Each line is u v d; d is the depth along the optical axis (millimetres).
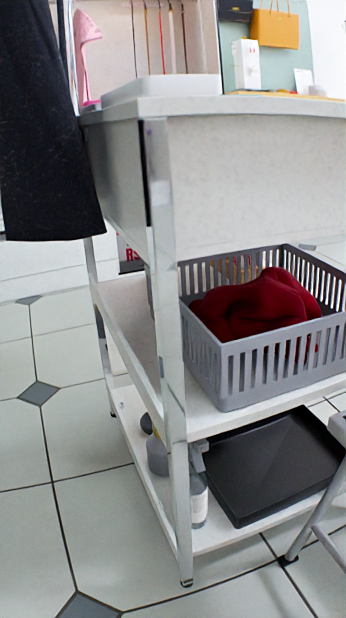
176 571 712
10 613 608
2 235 1878
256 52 2051
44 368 1425
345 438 446
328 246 2394
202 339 552
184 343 638
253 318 645
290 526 782
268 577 674
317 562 685
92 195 483
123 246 868
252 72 2078
